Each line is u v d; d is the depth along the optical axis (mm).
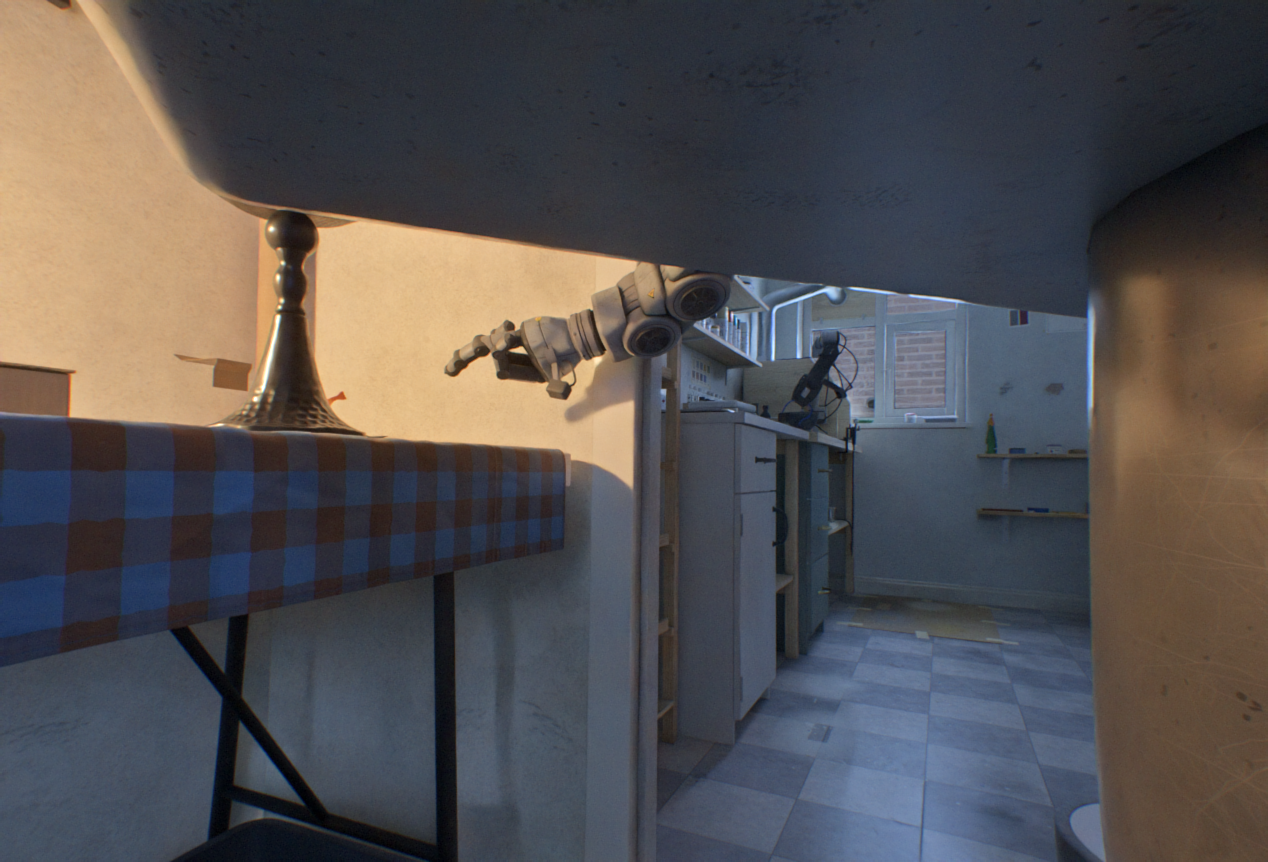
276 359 611
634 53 111
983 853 1368
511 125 134
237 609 475
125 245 991
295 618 1178
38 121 913
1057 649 2977
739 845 1363
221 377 860
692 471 1922
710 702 1877
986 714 2145
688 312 785
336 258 1170
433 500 651
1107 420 174
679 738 1886
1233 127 138
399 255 1112
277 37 109
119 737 988
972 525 4029
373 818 1088
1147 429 157
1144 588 157
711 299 774
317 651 1153
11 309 880
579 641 947
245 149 148
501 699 997
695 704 1894
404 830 1061
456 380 1055
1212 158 146
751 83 119
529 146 143
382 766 1085
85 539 392
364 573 577
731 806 1518
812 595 2785
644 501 943
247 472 480
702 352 3303
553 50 110
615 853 897
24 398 642
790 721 2035
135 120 1007
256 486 486
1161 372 154
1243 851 142
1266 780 136
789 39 107
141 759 1014
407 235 1106
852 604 3855
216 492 462
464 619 1030
